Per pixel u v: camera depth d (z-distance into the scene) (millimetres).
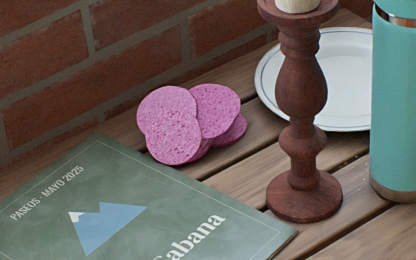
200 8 1287
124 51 1242
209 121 1140
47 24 1157
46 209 1090
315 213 1050
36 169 1150
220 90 1153
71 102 1226
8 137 1191
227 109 1142
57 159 1161
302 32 945
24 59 1154
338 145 1144
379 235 1031
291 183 1058
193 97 1149
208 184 1110
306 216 1049
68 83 1210
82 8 1177
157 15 1247
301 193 1059
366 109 1181
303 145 1021
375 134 1036
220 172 1124
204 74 1266
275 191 1074
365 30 1280
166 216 1069
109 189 1107
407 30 940
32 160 1162
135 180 1116
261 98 1185
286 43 957
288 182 1063
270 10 928
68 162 1147
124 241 1045
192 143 1127
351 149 1137
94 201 1094
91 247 1041
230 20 1323
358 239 1029
